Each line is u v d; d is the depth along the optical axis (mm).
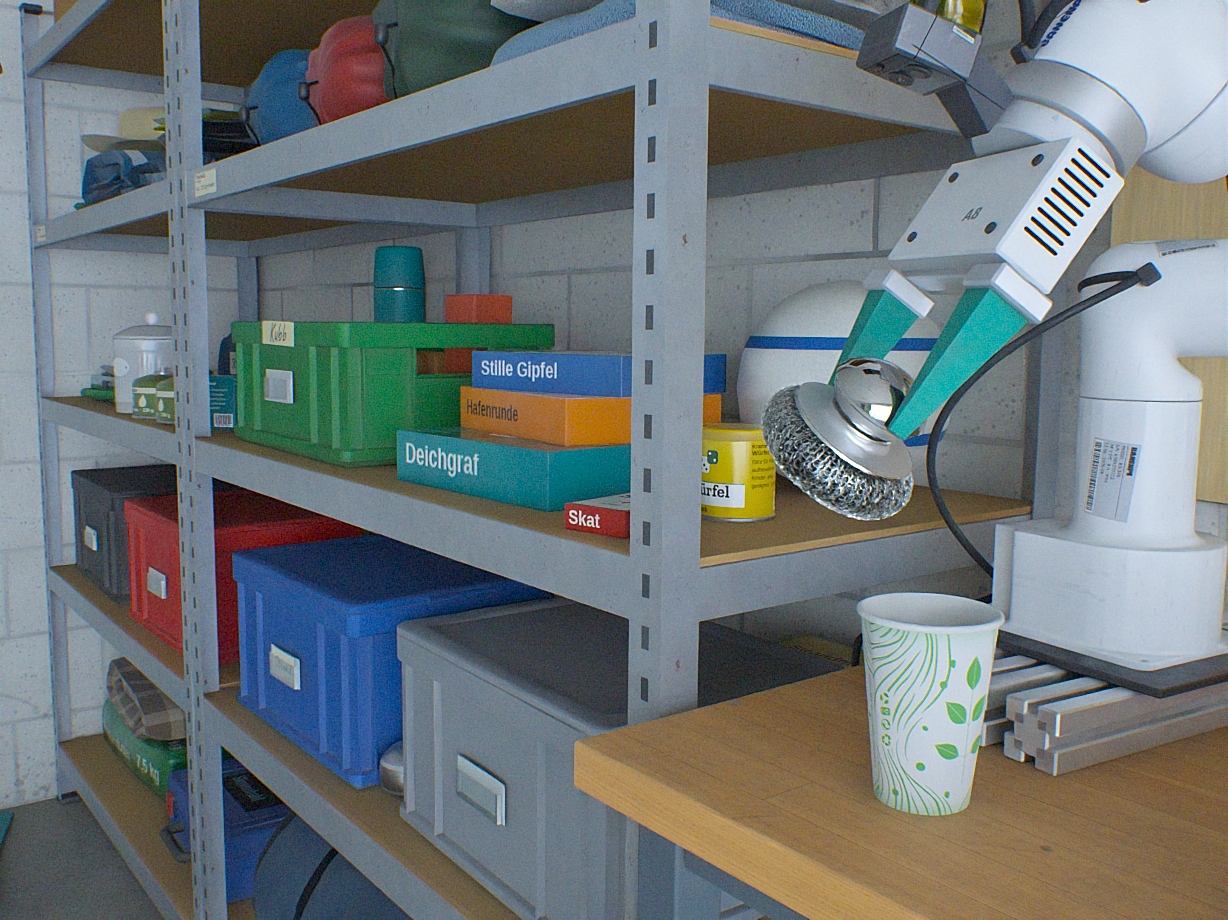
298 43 2283
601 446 1042
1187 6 515
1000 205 516
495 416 1159
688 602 798
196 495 1652
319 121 1367
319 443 1359
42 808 2562
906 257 578
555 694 992
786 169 1318
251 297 2779
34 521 2540
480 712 1093
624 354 1078
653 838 707
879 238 1255
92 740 2611
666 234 753
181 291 1611
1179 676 712
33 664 2567
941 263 551
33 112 2444
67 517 2582
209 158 1748
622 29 780
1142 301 743
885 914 521
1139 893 527
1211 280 723
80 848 2368
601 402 1050
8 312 2467
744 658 1121
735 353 1452
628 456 1057
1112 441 762
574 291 1727
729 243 1448
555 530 911
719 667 1090
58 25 2138
